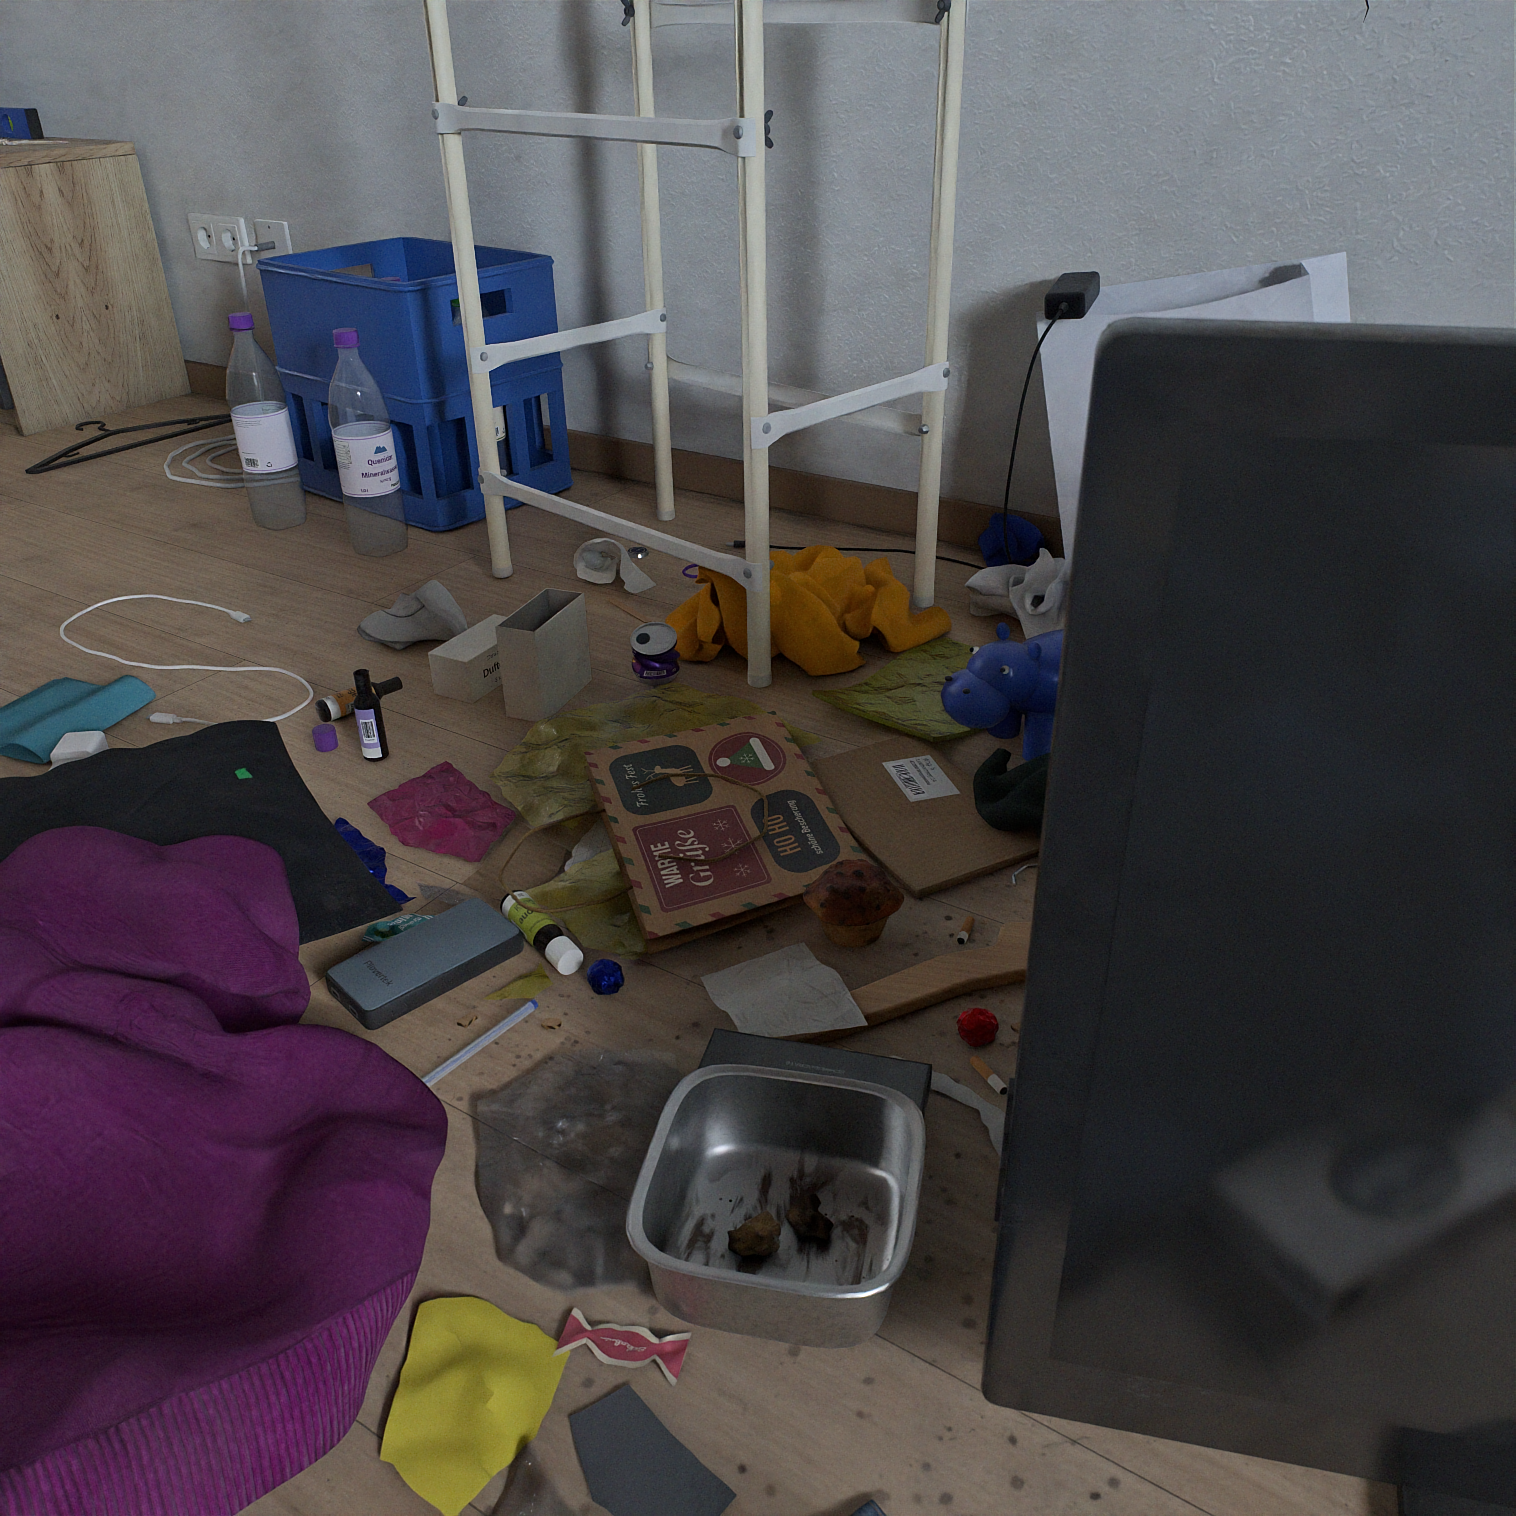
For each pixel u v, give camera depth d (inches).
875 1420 26.86
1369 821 17.49
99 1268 29.97
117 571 69.14
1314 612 16.29
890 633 57.88
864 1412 27.01
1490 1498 23.33
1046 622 56.93
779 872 42.52
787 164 67.10
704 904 40.63
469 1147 33.53
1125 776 18.01
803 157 66.45
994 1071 35.61
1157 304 58.84
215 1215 30.98
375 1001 37.39
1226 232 57.06
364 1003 37.32
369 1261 28.27
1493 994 18.34
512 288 71.65
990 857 43.91
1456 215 52.14
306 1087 33.56
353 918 39.92
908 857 43.97
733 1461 26.15
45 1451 22.70
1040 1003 20.24
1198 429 15.55
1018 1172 22.09
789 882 42.11
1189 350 15.15
